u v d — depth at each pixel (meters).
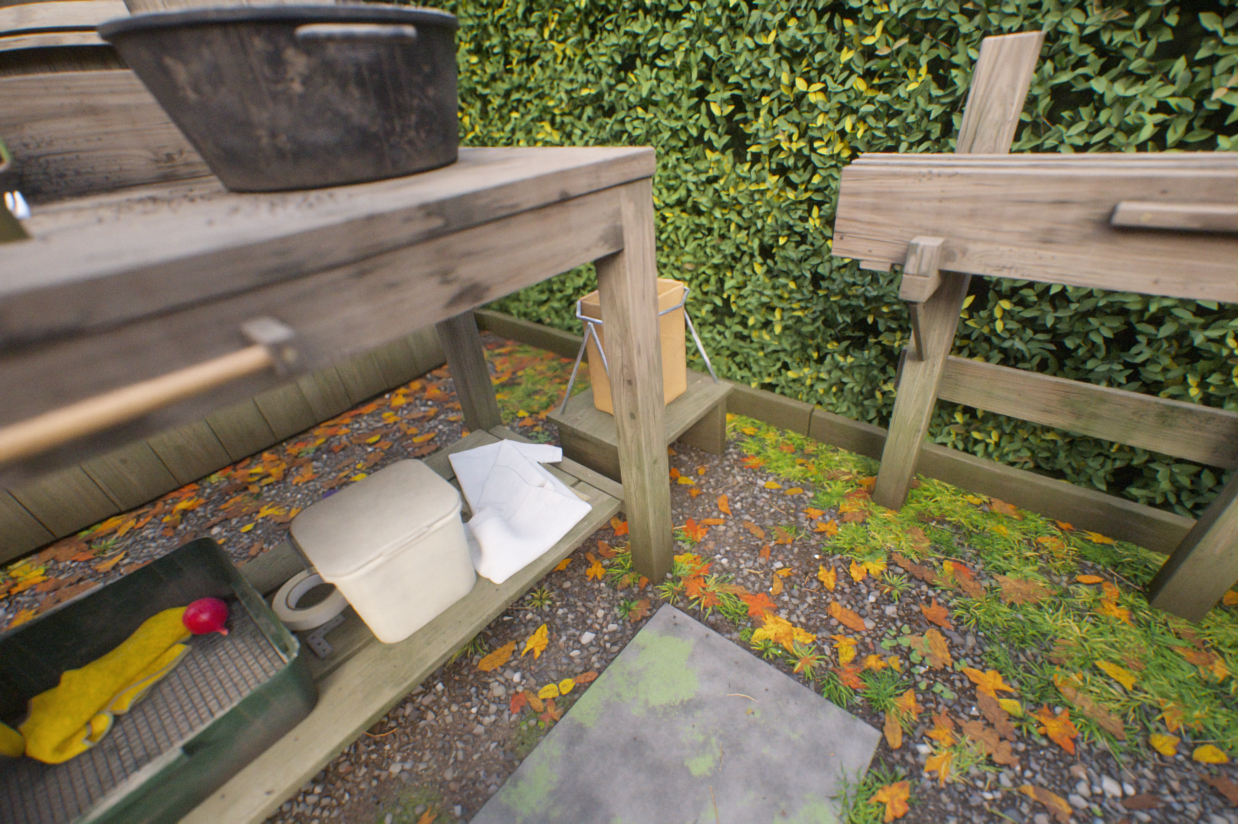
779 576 1.155
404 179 0.627
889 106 1.127
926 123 1.087
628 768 0.845
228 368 0.370
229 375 0.371
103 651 0.814
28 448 0.307
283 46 0.506
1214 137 0.938
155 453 1.510
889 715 0.881
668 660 1.000
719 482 1.440
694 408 1.340
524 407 1.828
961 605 1.053
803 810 0.780
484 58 1.867
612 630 1.074
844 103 1.166
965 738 0.845
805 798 0.793
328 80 0.537
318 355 0.464
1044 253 0.710
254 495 1.522
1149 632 0.975
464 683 0.996
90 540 1.421
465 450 1.257
